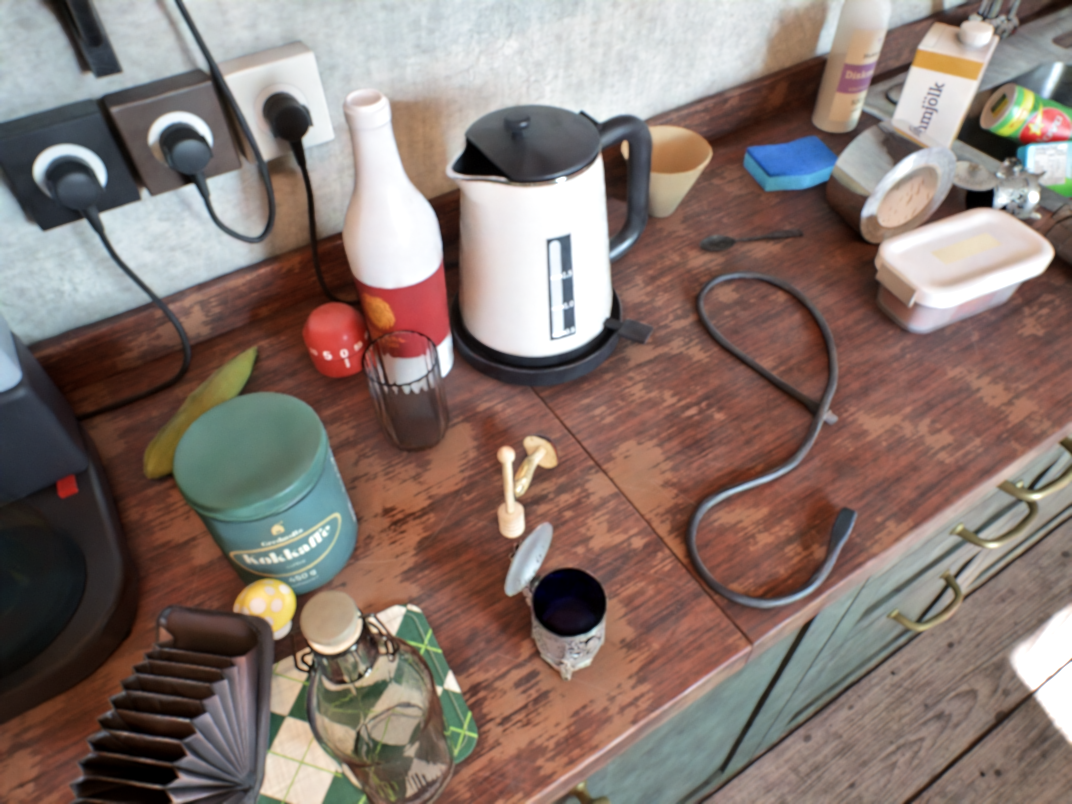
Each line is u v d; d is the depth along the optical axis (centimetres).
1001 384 74.2
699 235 90.5
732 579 61.2
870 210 83.5
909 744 137.5
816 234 90.1
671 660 57.0
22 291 68.7
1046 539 164.2
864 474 67.6
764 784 133.7
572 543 63.6
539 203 62.3
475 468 68.9
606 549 63.2
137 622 59.8
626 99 93.2
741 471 68.1
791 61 105.2
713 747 100.5
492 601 60.4
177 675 47.7
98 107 62.5
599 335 75.9
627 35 87.1
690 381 75.3
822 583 60.8
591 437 70.9
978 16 110.5
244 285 78.7
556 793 53.1
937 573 104.6
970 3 117.0
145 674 47.9
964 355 76.8
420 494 67.2
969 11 117.4
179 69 64.0
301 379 76.5
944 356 76.8
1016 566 160.1
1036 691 144.4
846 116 102.6
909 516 64.7
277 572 58.0
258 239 71.8
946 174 84.2
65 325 72.9
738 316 81.2
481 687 55.9
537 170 61.0
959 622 152.4
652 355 77.7
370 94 57.0
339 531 60.0
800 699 111.5
